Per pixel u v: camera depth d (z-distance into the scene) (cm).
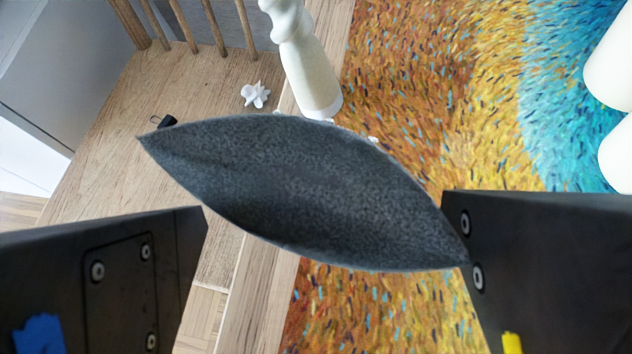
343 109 33.9
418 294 26.9
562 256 6.5
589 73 31.0
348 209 11.7
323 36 38.0
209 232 62.7
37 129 70.7
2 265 5.4
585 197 7.1
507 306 8.7
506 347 8.8
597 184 28.2
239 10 67.0
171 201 66.0
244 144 12.0
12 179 102.2
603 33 33.4
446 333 25.7
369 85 34.6
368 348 26.0
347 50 36.5
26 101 67.9
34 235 6.6
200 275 60.0
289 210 12.0
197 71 77.1
